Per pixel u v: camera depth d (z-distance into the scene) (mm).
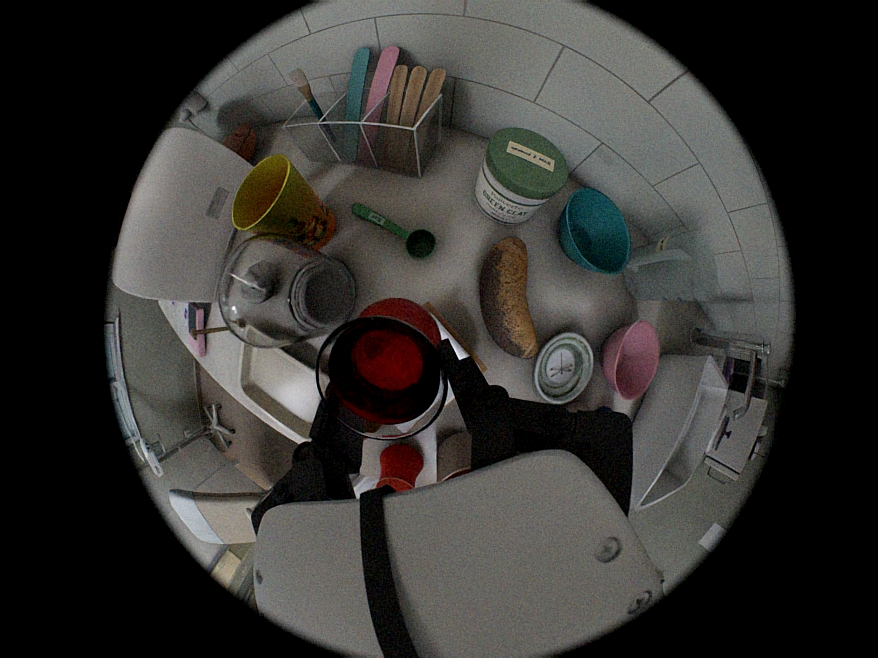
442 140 243
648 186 171
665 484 224
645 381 228
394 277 251
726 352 330
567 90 110
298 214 156
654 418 239
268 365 242
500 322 221
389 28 58
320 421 72
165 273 94
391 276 251
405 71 121
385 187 243
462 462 197
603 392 281
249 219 139
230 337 236
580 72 76
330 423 75
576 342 257
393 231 227
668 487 209
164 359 548
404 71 121
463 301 258
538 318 265
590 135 158
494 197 202
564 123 161
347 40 64
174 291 120
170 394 583
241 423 1096
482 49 89
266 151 217
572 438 52
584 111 127
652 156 122
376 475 264
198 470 567
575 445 51
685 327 295
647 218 229
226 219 189
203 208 131
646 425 251
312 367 250
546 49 65
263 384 243
